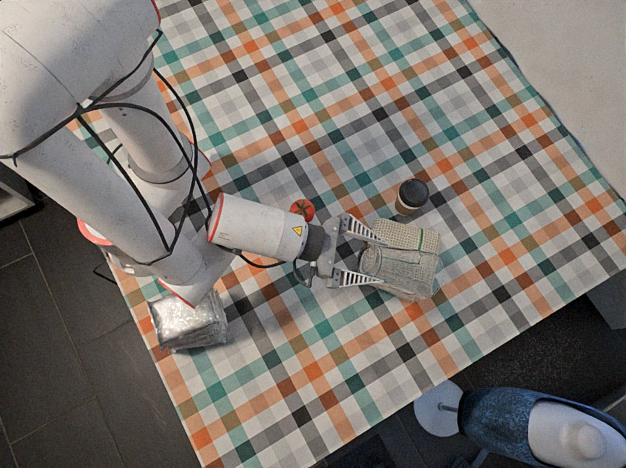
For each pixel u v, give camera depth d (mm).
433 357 1012
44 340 1753
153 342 993
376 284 1037
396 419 1734
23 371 1720
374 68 1210
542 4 1088
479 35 1254
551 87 1170
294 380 985
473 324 1036
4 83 460
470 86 1208
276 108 1164
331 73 1200
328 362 999
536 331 1850
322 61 1208
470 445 1721
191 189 724
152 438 1677
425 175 1132
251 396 972
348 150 1141
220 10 1237
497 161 1152
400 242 1058
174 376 976
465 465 1695
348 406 976
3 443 1652
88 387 1715
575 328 1861
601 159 1134
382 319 1030
